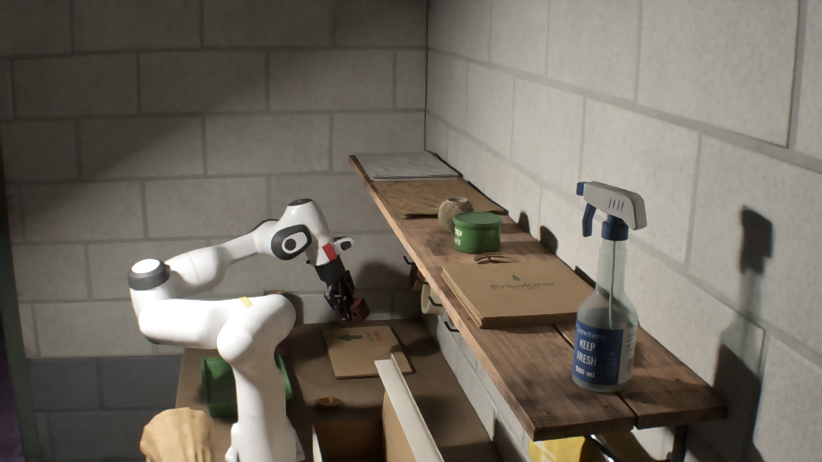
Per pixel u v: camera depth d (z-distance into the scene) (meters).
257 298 1.916
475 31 2.112
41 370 2.698
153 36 2.499
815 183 0.836
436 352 2.610
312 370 2.462
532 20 1.693
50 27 2.426
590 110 1.426
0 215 2.531
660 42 1.162
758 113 0.934
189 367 2.450
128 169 2.589
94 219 2.607
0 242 2.553
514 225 1.820
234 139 2.633
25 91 2.459
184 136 2.599
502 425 2.000
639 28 1.229
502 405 1.994
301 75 2.622
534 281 1.408
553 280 1.413
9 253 2.568
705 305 1.071
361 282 2.839
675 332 1.153
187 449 1.773
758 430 0.948
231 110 2.607
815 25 0.817
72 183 2.565
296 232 2.220
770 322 0.925
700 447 1.084
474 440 2.081
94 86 2.501
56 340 2.682
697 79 1.067
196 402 2.235
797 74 0.858
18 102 2.463
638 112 1.249
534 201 1.729
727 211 1.012
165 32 2.504
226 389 2.311
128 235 2.643
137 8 2.467
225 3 2.517
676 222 1.146
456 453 2.018
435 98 2.587
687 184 1.112
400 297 2.881
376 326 2.772
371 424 1.966
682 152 1.121
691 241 1.108
